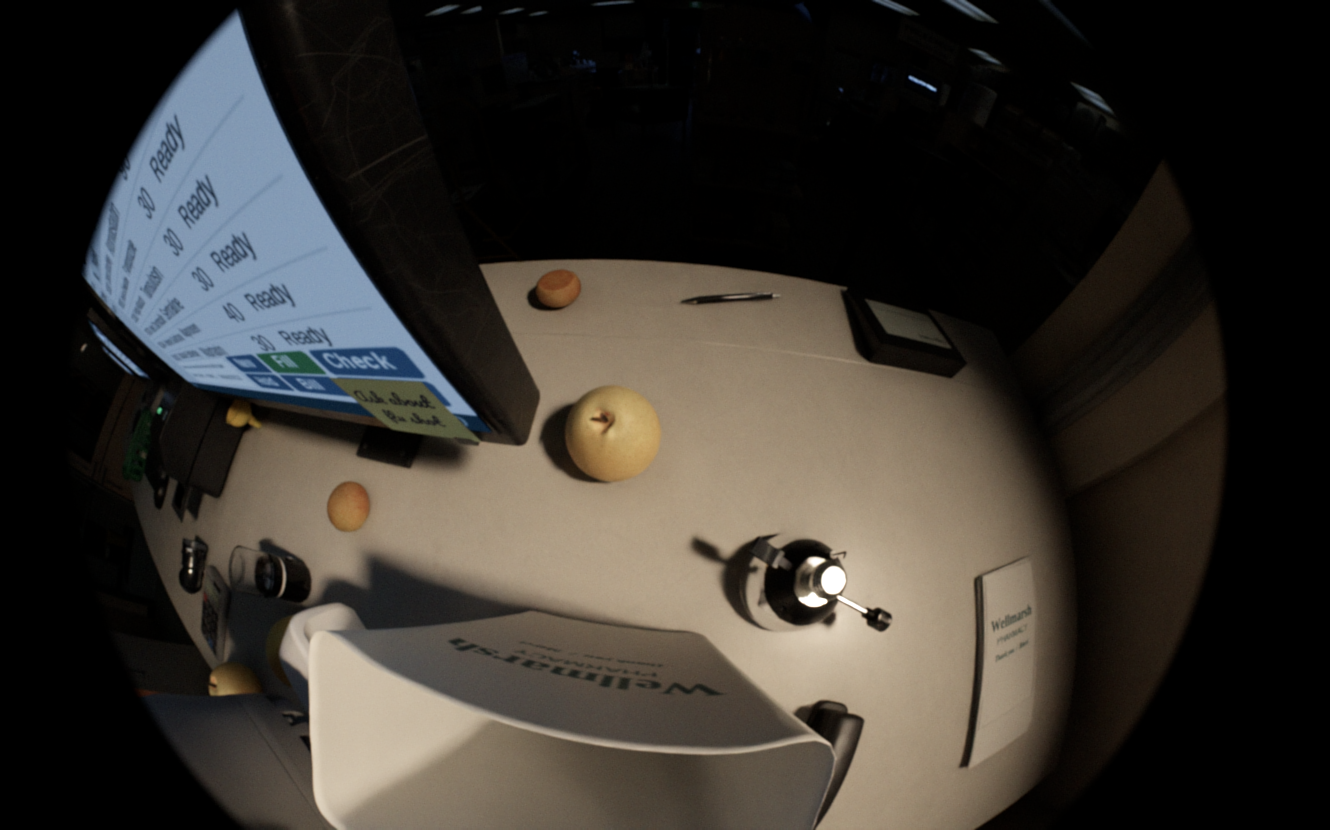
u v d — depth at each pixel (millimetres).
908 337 357
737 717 72
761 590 227
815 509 293
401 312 70
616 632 223
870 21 1974
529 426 148
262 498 285
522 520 294
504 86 2979
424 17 2076
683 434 335
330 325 73
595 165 2795
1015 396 354
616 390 267
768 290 440
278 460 317
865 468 311
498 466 320
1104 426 189
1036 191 733
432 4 1674
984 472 297
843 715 167
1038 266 882
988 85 1545
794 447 325
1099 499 211
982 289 1378
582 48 5938
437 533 284
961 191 1521
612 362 379
